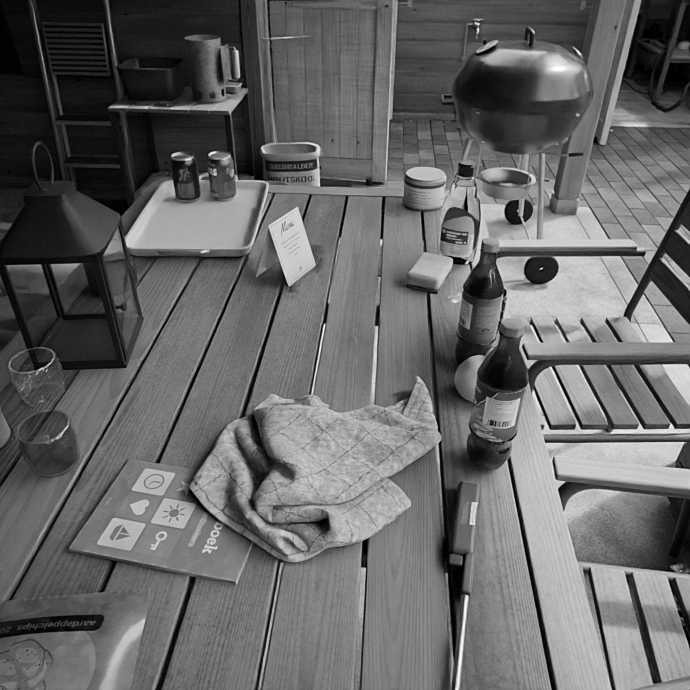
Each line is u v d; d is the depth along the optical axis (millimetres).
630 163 4095
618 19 2853
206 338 1105
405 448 843
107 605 642
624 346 1236
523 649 647
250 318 1160
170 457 868
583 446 1947
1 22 3117
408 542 755
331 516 731
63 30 3081
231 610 680
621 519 1716
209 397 973
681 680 912
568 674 626
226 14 3059
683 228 3276
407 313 1177
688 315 1479
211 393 981
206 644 649
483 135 2559
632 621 994
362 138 3628
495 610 683
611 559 1611
